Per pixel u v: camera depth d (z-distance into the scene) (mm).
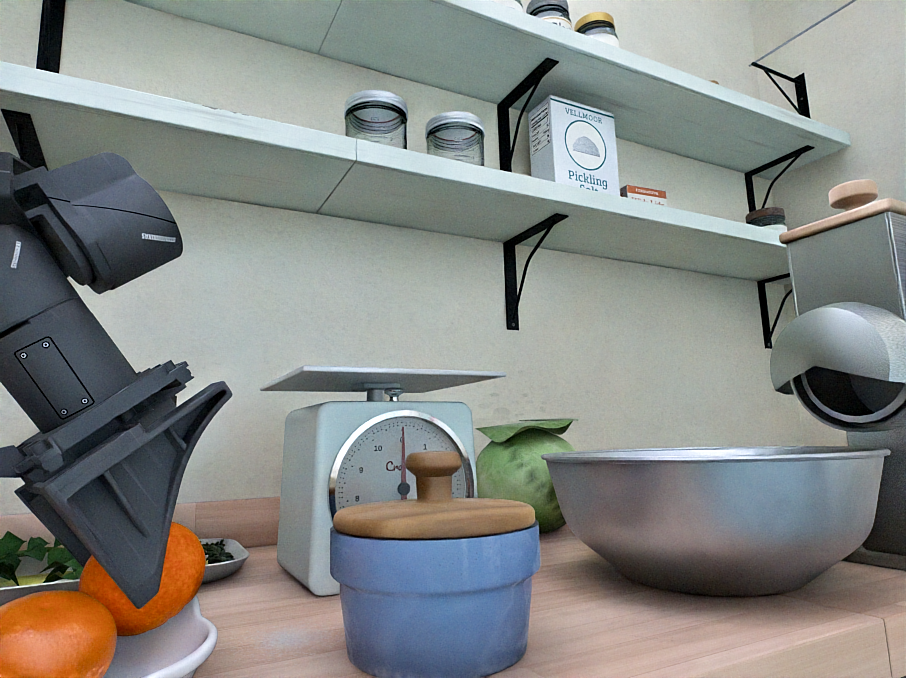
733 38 1450
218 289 794
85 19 771
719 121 1145
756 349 1298
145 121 613
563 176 969
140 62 794
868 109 1238
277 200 820
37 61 734
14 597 481
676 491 429
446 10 829
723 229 1012
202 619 344
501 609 327
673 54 1330
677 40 1345
